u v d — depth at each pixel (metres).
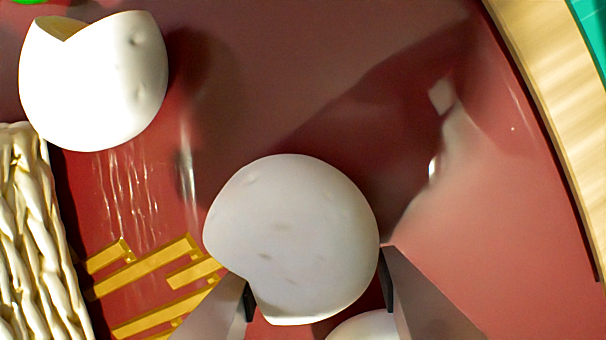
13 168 0.163
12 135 0.159
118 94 0.141
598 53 0.136
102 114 0.142
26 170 0.167
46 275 0.177
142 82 0.146
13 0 0.161
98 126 0.145
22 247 0.164
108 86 0.138
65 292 0.187
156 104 0.159
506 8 0.142
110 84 0.138
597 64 0.139
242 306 0.145
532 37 0.143
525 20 0.142
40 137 0.179
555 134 0.153
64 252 0.190
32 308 0.163
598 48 0.136
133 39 0.142
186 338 0.119
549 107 0.150
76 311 0.197
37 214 0.173
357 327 0.174
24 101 0.142
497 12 0.143
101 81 0.137
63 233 0.191
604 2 0.130
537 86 0.148
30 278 0.167
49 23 0.144
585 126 0.149
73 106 0.139
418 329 0.115
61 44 0.132
